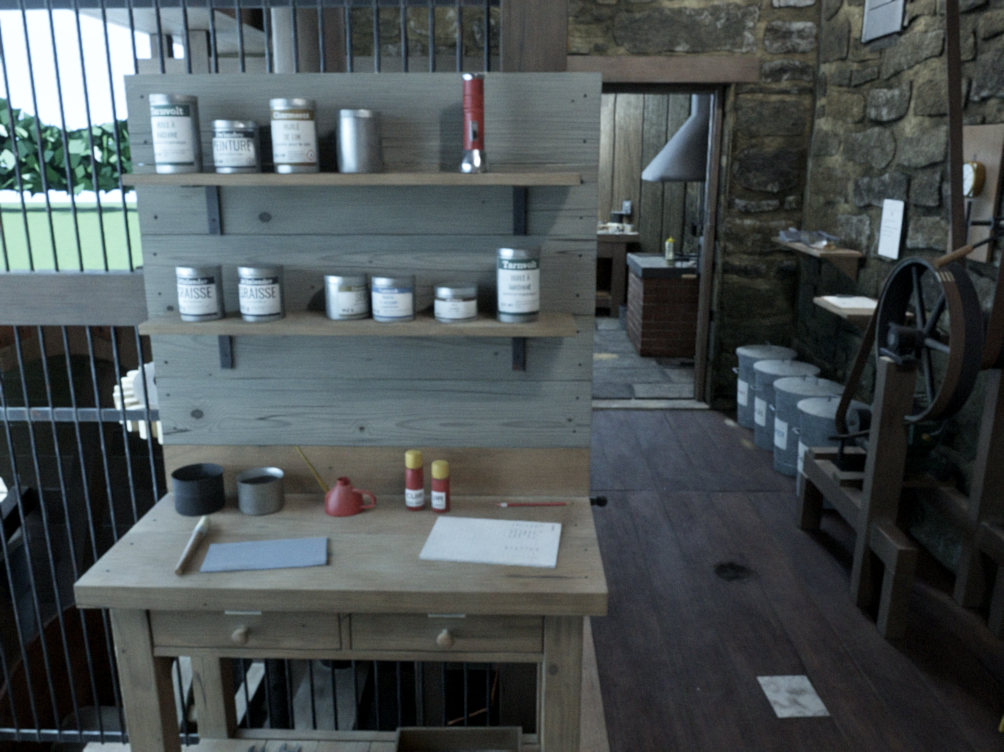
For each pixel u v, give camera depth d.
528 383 1.879
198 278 1.701
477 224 1.788
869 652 2.820
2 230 1.923
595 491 4.172
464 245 1.800
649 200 8.841
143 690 1.647
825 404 3.962
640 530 3.738
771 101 4.973
